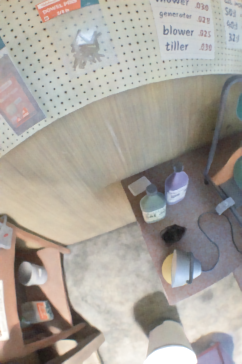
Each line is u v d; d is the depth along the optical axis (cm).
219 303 59.9
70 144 48.5
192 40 23.9
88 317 79.7
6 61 15.4
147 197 41.8
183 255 30.0
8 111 24.3
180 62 30.7
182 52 27.7
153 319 69.1
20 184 54.0
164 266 41.6
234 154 59.5
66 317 67.7
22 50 18.1
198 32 21.1
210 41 23.3
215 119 56.0
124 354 54.2
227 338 38.7
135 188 64.1
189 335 52.7
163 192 60.8
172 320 63.9
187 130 58.1
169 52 27.7
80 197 74.0
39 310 62.6
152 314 71.8
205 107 49.4
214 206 49.2
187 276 26.5
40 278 82.5
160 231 51.2
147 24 20.0
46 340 38.9
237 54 25.7
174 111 48.7
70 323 64.5
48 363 24.3
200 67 32.2
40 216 76.6
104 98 38.9
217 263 36.5
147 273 92.3
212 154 44.2
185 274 26.4
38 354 46.4
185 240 46.1
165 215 54.4
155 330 56.3
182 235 47.5
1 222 58.9
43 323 65.4
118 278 95.7
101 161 59.4
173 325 56.1
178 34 22.5
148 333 62.0
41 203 68.1
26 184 55.3
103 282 96.4
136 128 51.3
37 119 29.5
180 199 54.4
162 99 43.5
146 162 67.9
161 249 47.1
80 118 42.0
